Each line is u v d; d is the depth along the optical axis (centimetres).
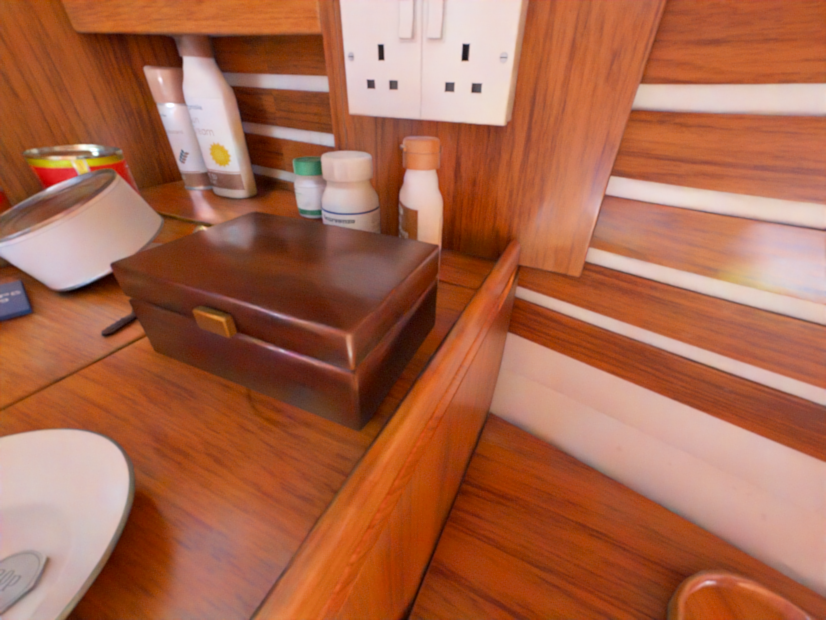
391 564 19.5
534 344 42.5
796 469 31.4
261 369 19.1
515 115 29.4
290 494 15.7
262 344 18.0
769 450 32.0
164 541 14.1
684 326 31.1
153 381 21.2
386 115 31.2
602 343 36.5
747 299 28.1
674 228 28.5
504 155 31.3
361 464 14.1
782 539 33.4
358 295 17.6
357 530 13.2
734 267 27.3
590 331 36.8
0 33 40.8
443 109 28.9
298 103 48.2
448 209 36.1
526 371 45.0
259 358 18.6
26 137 44.3
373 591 17.5
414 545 24.2
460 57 26.6
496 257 36.6
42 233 25.3
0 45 41.0
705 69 23.8
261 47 47.8
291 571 10.9
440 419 21.7
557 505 36.8
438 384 18.7
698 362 32.0
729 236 26.7
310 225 25.6
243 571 13.3
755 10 21.6
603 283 33.8
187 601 12.5
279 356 17.8
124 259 20.3
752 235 25.9
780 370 28.4
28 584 12.1
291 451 17.5
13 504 14.4
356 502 13.0
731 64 23.0
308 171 43.0
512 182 32.2
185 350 21.5
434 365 18.9
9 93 42.3
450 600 29.8
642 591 30.8
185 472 16.5
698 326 30.5
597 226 31.9
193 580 13.0
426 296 23.1
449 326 26.8
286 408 19.8
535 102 28.4
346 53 30.0
